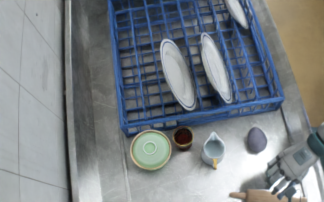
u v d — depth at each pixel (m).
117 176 0.967
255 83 1.023
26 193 0.587
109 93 1.074
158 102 1.044
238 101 1.004
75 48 0.970
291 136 0.941
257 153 0.948
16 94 0.628
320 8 2.135
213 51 0.989
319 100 1.883
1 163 0.519
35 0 0.808
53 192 0.721
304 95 1.907
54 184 0.738
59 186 0.767
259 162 0.937
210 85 1.047
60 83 0.924
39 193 0.645
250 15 1.121
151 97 1.053
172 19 1.141
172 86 0.859
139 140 0.924
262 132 0.921
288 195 0.622
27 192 0.593
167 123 1.014
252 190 0.876
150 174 0.960
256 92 0.939
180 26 1.144
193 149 0.974
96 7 1.164
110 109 1.052
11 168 0.551
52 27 0.924
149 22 1.073
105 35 1.164
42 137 0.724
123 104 1.035
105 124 1.035
